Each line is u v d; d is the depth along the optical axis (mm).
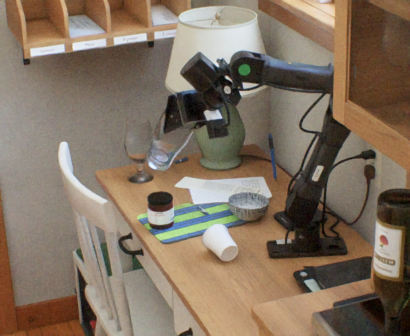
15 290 3448
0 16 3077
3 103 3185
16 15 2904
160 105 3387
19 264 3417
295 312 1968
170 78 2764
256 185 2770
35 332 3493
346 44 1756
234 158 2878
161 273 2455
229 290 2266
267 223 2563
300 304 1995
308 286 2232
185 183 2794
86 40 2933
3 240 3344
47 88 3220
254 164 2903
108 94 3305
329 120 2269
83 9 3156
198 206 2631
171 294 2401
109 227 2423
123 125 3365
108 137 3362
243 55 2218
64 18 2883
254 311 1981
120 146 3390
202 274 2335
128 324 2568
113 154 3392
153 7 3201
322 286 2231
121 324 2701
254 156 2935
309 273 2285
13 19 2965
